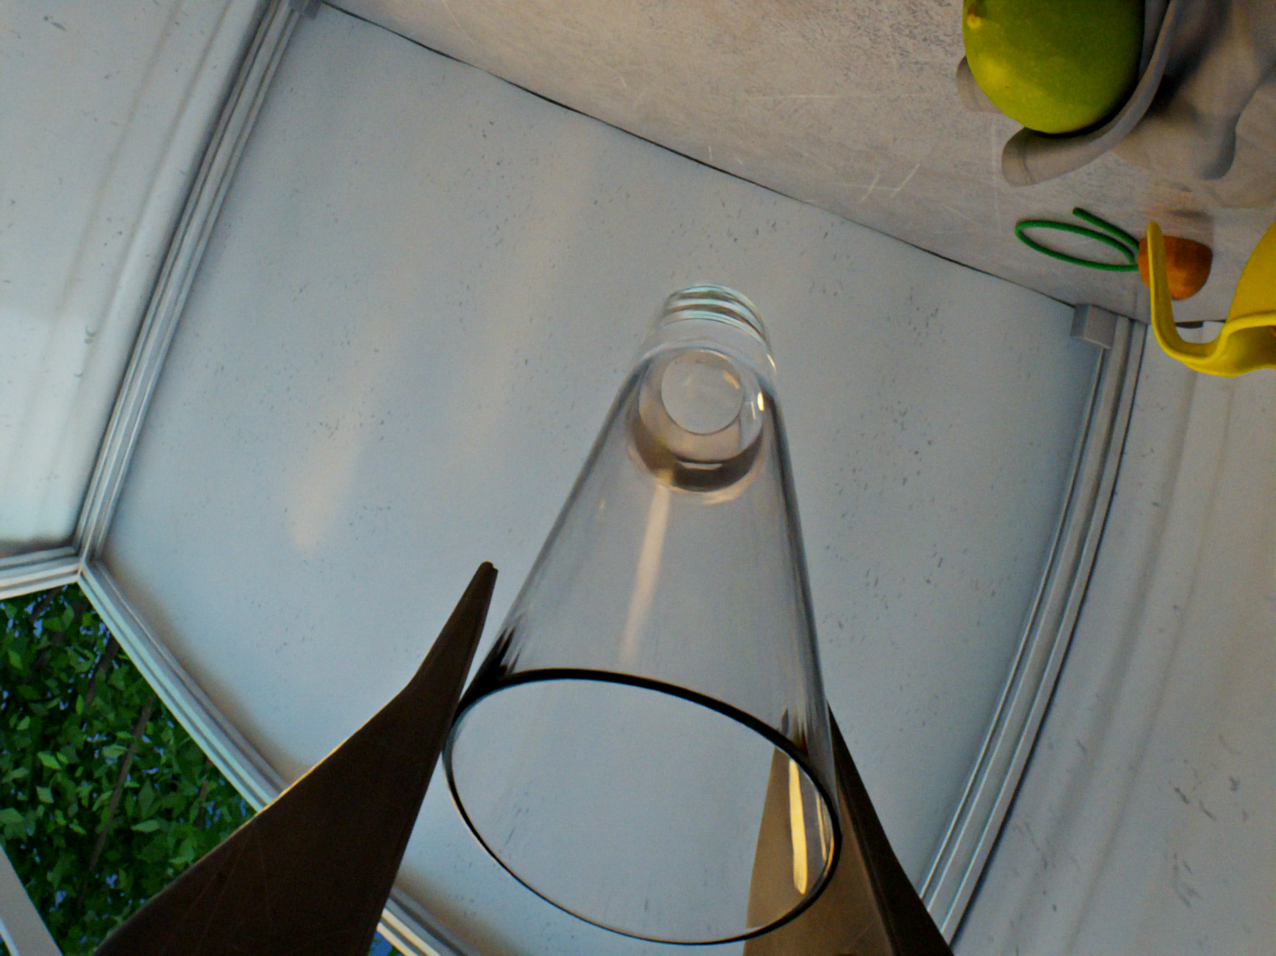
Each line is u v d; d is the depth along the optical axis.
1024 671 0.436
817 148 0.525
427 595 0.701
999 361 0.595
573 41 0.584
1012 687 0.441
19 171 0.694
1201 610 0.297
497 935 0.505
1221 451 0.348
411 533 0.746
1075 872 0.284
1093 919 0.242
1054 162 0.170
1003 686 0.456
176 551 0.819
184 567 0.804
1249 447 0.318
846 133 0.459
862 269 0.683
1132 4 0.147
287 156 1.010
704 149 0.722
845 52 0.347
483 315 0.826
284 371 0.869
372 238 0.907
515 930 0.503
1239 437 0.329
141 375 0.882
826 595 0.573
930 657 0.507
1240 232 0.264
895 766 0.472
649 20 0.451
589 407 0.735
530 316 0.794
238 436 0.854
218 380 0.907
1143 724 0.305
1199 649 0.284
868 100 0.387
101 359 0.857
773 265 0.722
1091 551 0.454
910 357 0.640
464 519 0.724
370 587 0.730
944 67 0.303
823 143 0.505
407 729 0.057
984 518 0.542
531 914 0.508
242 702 0.700
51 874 2.109
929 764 0.462
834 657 0.546
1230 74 0.121
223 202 1.009
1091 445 0.493
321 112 1.015
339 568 0.740
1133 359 0.504
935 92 0.331
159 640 0.749
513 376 0.772
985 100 0.249
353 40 1.040
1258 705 0.217
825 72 0.384
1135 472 0.452
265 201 0.992
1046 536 0.518
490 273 0.844
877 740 0.492
